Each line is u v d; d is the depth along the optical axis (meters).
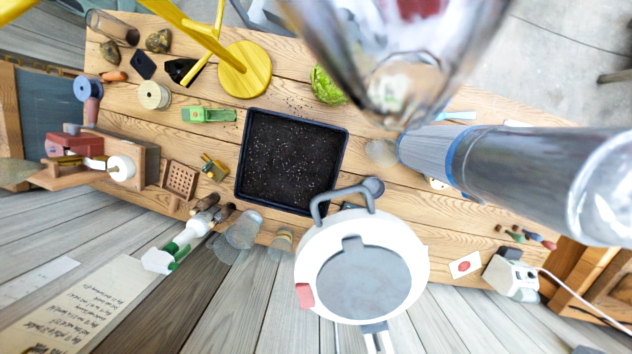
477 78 1.067
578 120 1.052
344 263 0.131
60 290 0.246
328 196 0.140
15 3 0.087
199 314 0.293
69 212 0.409
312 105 0.422
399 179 0.440
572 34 0.958
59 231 0.347
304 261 0.143
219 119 0.431
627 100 1.001
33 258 0.276
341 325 0.337
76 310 0.230
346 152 0.437
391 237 0.133
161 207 0.506
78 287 0.260
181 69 0.373
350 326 0.338
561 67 1.002
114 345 0.209
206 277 0.372
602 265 0.375
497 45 1.018
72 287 0.256
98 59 0.436
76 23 0.778
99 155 0.393
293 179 0.415
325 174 0.408
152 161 0.450
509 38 1.003
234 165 0.463
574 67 0.993
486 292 0.496
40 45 0.675
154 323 0.255
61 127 0.458
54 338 0.196
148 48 0.401
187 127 0.453
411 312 0.395
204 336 0.261
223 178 0.461
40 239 0.313
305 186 0.416
